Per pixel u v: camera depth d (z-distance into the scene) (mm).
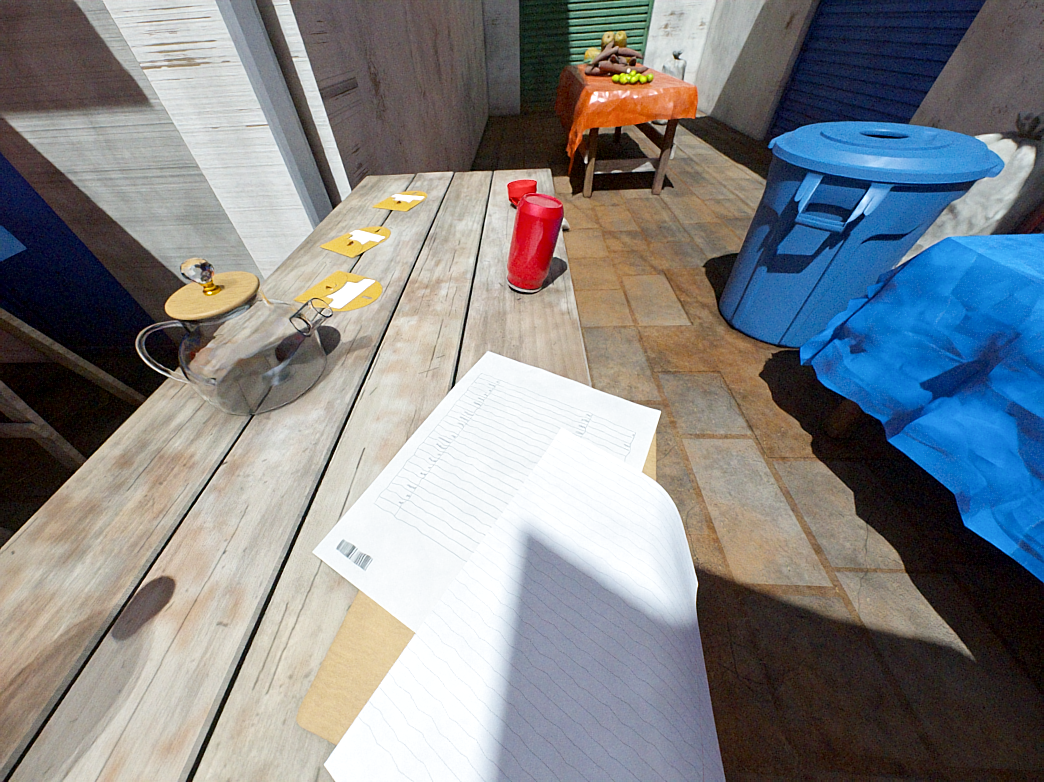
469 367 440
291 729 218
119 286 1468
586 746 203
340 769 203
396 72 1524
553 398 392
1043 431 665
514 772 198
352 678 230
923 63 2355
